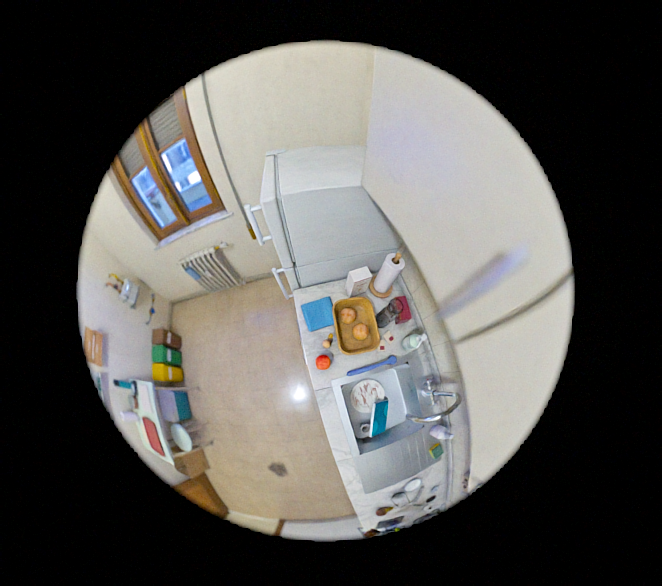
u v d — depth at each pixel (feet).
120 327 2.242
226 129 1.647
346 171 1.562
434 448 1.427
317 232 1.887
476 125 0.169
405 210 0.879
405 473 1.303
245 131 1.864
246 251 4.922
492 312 0.427
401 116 0.488
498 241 0.345
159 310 4.744
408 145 0.591
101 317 1.340
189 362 4.706
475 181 0.345
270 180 1.504
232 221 3.756
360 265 2.797
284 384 4.673
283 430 3.921
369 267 2.934
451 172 0.439
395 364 2.257
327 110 1.858
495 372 0.381
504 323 0.372
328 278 2.924
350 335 2.519
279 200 1.413
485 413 0.369
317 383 2.201
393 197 0.950
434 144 0.433
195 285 5.440
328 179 1.447
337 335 2.330
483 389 0.433
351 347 2.433
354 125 2.240
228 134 1.768
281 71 0.814
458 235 0.548
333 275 2.875
